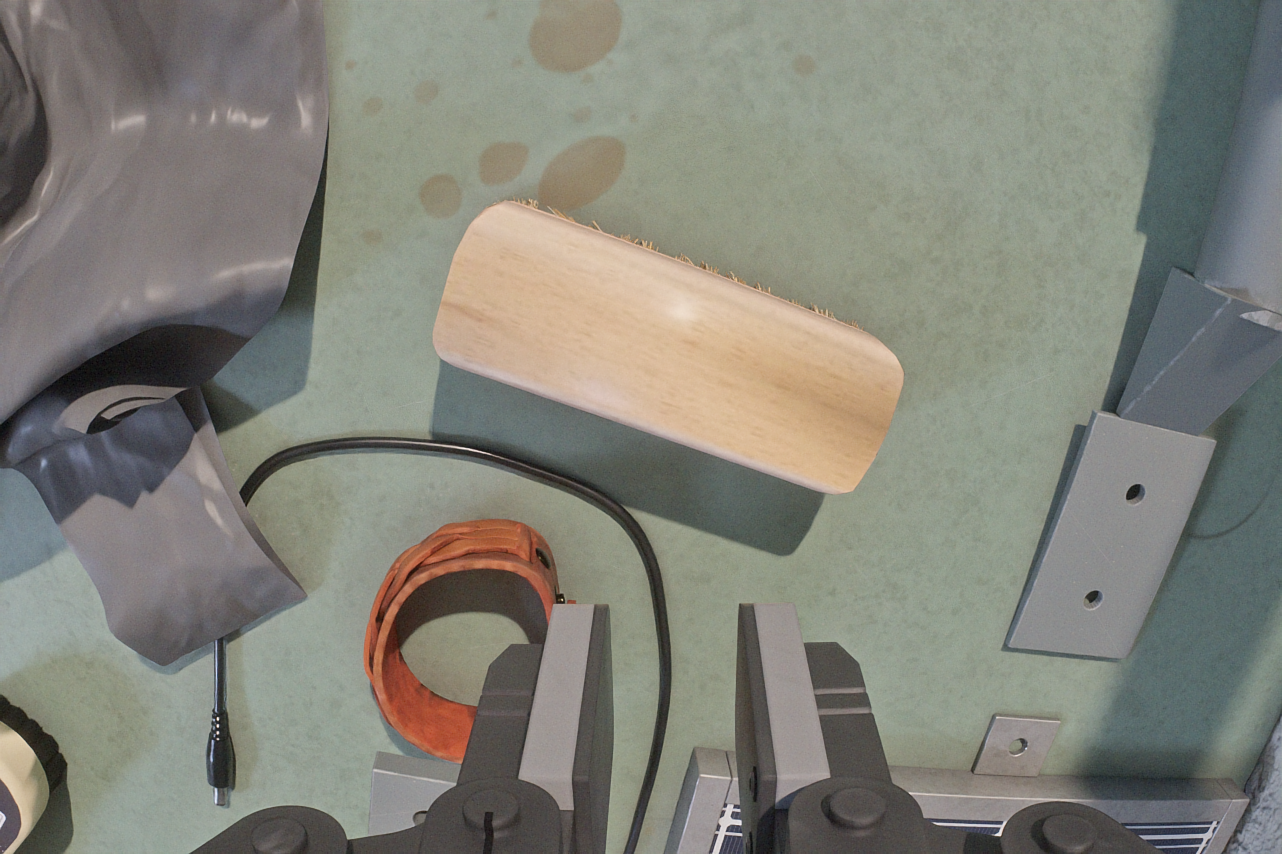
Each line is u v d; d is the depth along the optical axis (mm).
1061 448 318
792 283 296
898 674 340
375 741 334
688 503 315
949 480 318
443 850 83
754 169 285
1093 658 345
